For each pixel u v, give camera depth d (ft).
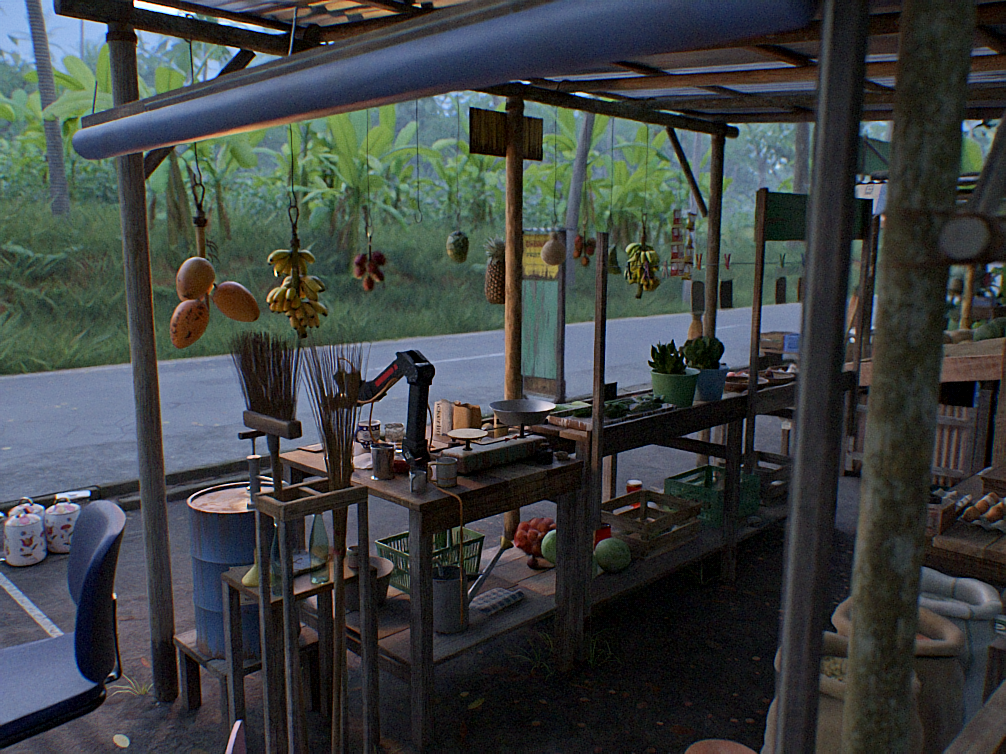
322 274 49.855
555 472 9.666
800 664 3.434
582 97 13.397
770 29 3.162
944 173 3.183
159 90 42.883
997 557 7.263
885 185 18.291
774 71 10.678
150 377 9.030
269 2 9.290
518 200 12.615
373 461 9.106
